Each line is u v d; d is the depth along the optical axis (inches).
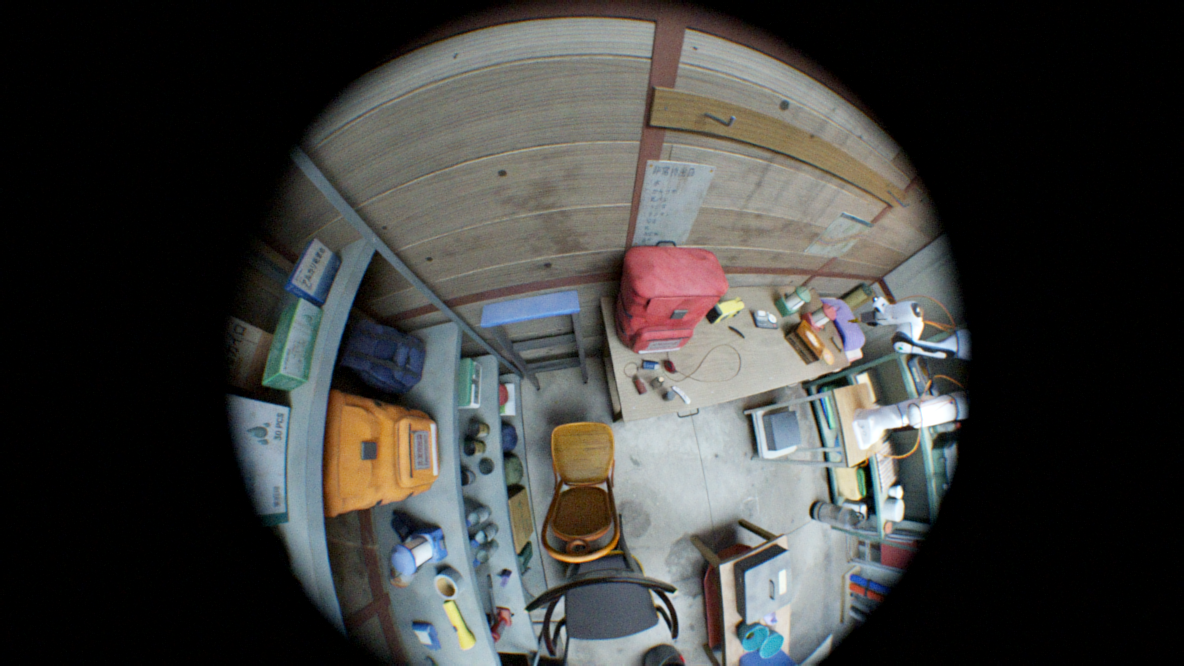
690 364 34.18
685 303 21.82
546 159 15.59
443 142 11.62
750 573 28.72
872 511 37.21
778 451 52.30
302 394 8.86
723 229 25.90
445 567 19.83
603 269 31.82
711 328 36.53
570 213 21.81
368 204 13.51
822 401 57.66
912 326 16.59
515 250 25.35
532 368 54.92
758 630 24.68
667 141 14.88
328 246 14.91
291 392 8.84
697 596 43.21
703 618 40.17
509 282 30.77
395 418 19.29
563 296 34.52
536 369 52.92
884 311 20.67
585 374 58.56
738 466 56.65
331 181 9.69
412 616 16.09
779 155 14.83
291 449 7.49
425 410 27.16
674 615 24.66
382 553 19.23
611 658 35.89
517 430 56.49
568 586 20.04
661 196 20.67
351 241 15.98
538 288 33.33
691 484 55.35
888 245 25.45
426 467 20.64
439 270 24.96
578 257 28.68
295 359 8.35
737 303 34.28
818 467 54.88
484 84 8.60
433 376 28.93
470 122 10.91
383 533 20.40
